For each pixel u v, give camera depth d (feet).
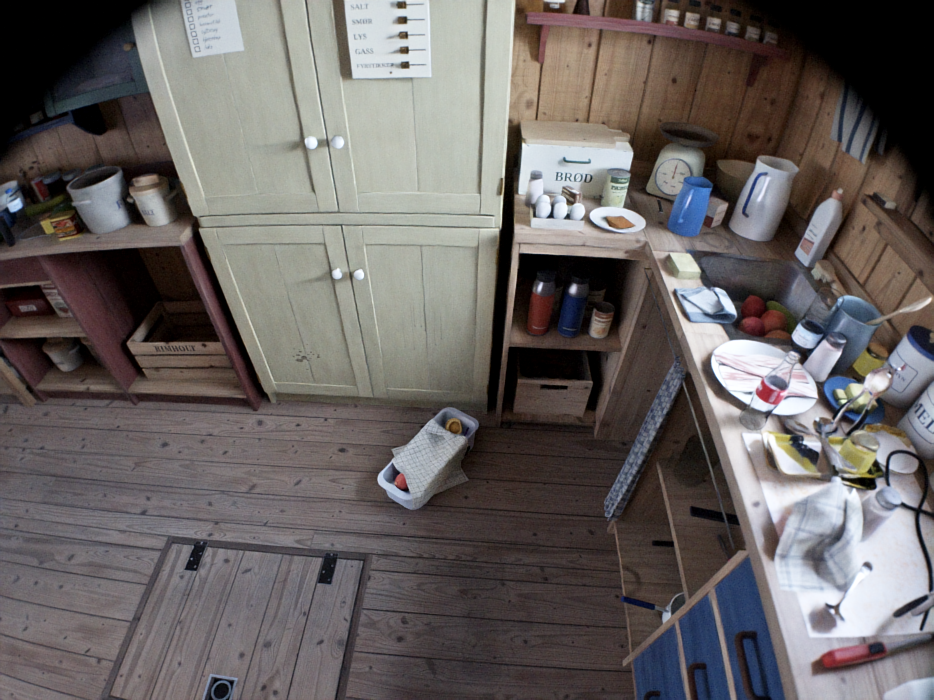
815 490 2.608
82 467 6.385
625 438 6.555
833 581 2.246
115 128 5.351
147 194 4.629
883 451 2.763
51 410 7.119
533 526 5.765
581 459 6.399
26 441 6.711
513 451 6.495
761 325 4.014
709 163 5.271
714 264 4.314
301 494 6.086
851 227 3.844
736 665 2.648
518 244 4.622
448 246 4.886
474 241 4.798
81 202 4.495
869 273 3.662
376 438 6.664
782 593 2.236
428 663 4.786
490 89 3.681
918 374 2.794
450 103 3.812
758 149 5.046
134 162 5.734
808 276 4.080
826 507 2.258
